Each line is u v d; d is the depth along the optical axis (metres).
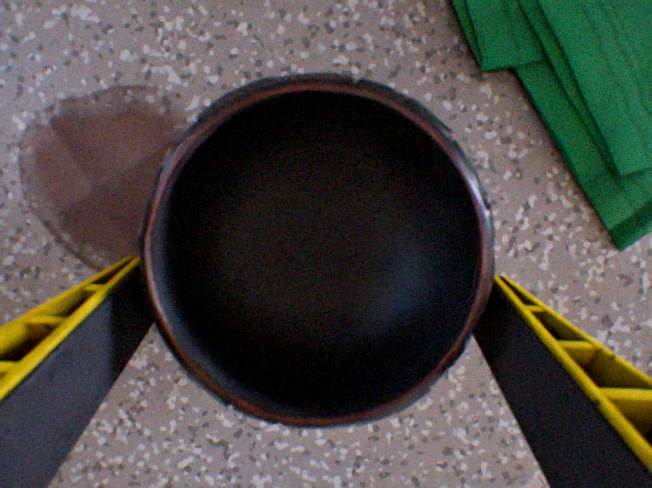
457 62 0.133
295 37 0.132
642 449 0.051
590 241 0.137
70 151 0.134
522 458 0.143
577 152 0.131
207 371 0.079
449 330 0.096
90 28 0.132
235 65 0.133
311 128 0.117
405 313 0.122
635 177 0.133
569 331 0.078
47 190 0.135
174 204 0.100
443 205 0.114
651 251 0.137
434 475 0.143
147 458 0.143
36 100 0.134
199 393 0.141
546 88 0.129
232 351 0.111
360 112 0.107
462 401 0.141
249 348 0.117
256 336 0.122
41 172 0.135
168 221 0.096
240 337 0.119
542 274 0.138
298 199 0.127
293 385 0.109
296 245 0.128
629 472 0.051
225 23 0.132
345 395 0.101
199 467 0.143
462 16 0.127
